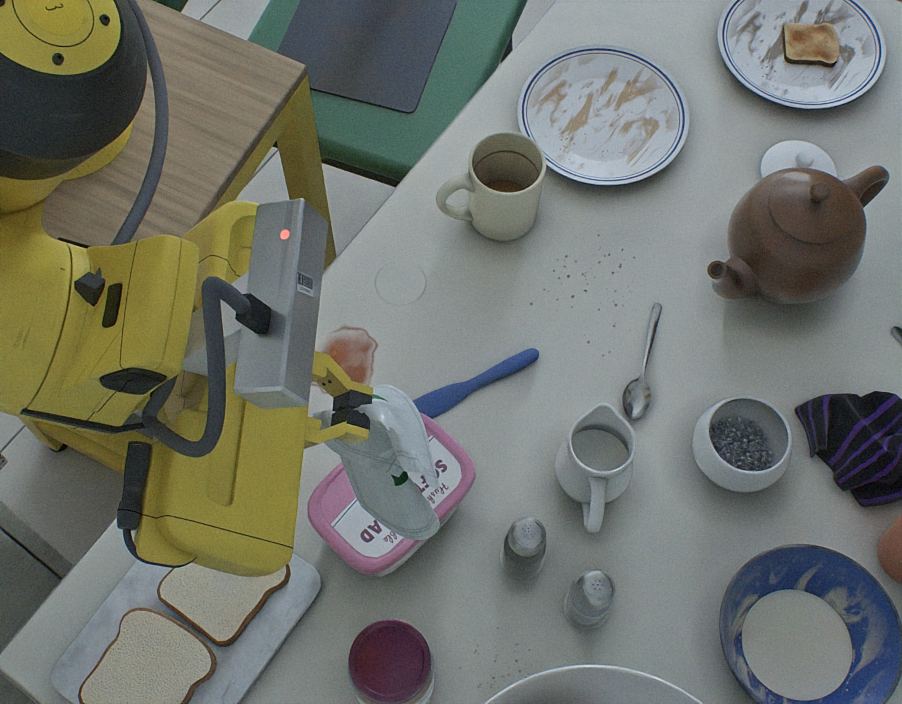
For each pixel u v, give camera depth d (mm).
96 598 1073
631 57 1319
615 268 1220
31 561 1165
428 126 1635
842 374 1167
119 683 1018
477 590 1075
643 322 1193
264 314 484
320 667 1045
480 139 1176
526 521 1013
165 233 1205
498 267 1222
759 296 1205
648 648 1051
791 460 1128
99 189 1229
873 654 1021
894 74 1327
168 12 1332
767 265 1122
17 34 449
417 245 1234
